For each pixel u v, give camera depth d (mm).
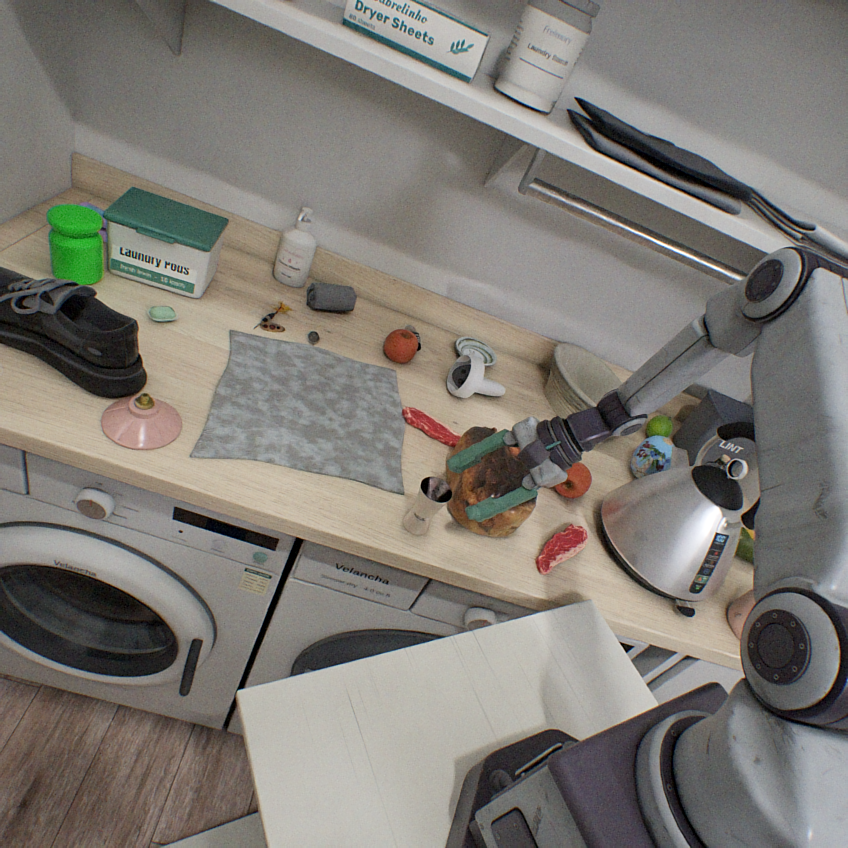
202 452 759
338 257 1181
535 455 638
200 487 723
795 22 886
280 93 1012
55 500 828
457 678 639
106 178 1114
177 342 908
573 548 885
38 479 802
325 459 834
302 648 1042
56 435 698
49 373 765
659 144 887
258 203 1140
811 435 392
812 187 1036
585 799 372
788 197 1050
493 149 1042
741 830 330
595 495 1023
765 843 320
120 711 1289
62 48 956
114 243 932
